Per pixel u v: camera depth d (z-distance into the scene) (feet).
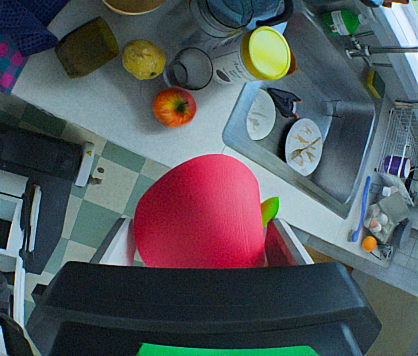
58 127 3.841
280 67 1.426
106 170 4.389
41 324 0.205
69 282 0.236
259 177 2.084
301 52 2.613
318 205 2.541
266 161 2.075
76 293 0.223
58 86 1.275
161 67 1.377
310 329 0.201
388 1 1.533
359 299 0.218
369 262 4.623
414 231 4.079
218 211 0.393
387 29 1.789
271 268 0.270
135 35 1.420
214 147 1.838
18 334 0.840
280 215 2.287
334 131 3.268
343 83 2.774
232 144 1.888
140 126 1.564
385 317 7.657
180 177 0.441
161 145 1.653
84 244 4.411
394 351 6.673
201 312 0.216
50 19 1.133
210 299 0.231
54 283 0.235
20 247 1.483
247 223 0.404
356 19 1.864
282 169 2.180
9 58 1.078
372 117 2.875
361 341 0.226
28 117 3.547
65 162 3.291
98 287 0.235
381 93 2.692
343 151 3.081
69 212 4.188
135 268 0.266
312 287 0.240
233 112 1.844
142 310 0.214
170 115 1.437
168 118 1.447
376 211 3.160
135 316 0.207
